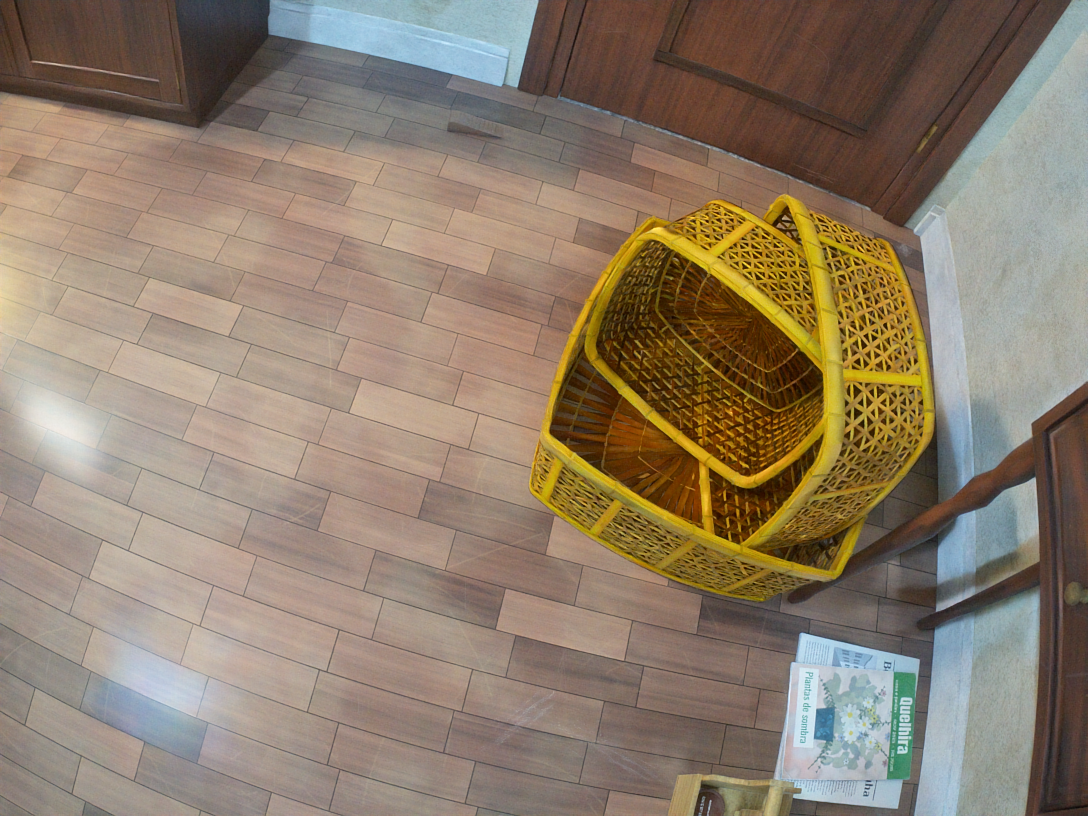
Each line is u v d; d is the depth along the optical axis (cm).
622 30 154.3
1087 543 58.5
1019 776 90.7
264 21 162.7
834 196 179.0
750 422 136.3
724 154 177.1
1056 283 120.2
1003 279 139.5
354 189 150.5
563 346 142.4
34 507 107.7
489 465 128.7
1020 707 97.9
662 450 135.4
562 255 152.3
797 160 173.2
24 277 126.4
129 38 128.1
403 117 162.6
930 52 136.5
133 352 124.7
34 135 142.7
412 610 114.8
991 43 128.6
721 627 122.7
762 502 130.7
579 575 122.7
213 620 107.2
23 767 87.4
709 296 131.7
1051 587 62.0
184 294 132.1
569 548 124.6
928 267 172.0
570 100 175.3
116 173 141.8
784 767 111.3
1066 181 120.7
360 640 110.9
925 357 96.9
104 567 106.5
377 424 128.1
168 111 147.7
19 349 119.6
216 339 129.3
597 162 166.8
